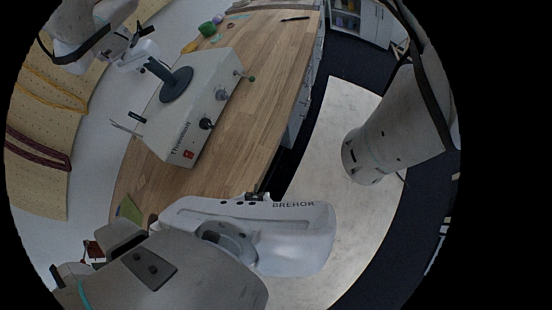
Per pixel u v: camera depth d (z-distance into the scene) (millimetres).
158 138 297
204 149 363
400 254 321
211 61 295
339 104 315
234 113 352
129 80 473
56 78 155
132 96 521
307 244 75
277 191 1056
